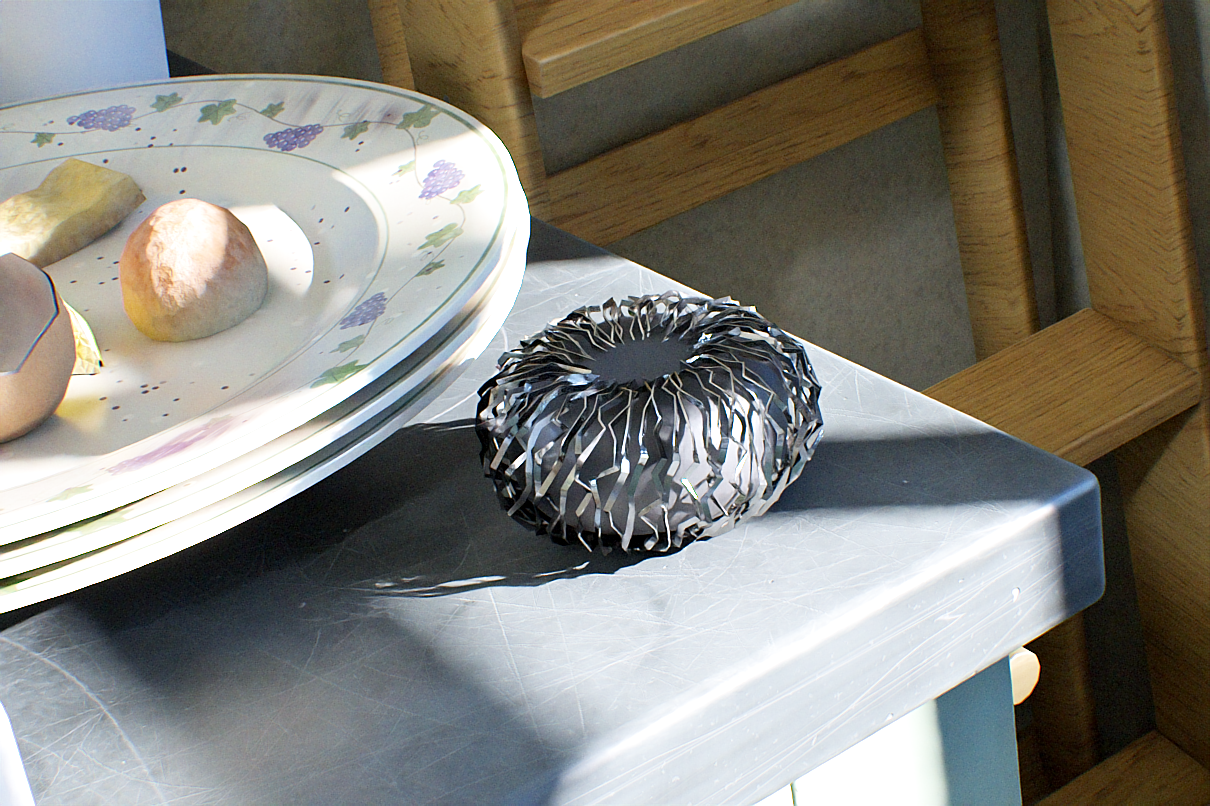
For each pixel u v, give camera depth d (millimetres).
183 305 504
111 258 563
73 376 502
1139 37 1085
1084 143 1154
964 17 1159
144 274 506
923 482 445
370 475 485
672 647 407
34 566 412
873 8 1211
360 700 408
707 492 421
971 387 1154
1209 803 1280
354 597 440
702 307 454
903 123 1251
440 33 900
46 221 568
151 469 423
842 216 1246
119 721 414
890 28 1222
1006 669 472
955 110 1199
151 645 436
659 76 1140
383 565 450
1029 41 1289
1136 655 1449
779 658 402
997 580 430
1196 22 1181
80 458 464
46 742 412
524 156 900
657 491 425
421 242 513
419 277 491
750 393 425
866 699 418
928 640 423
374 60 1040
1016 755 484
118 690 424
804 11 1183
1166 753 1314
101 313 532
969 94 1183
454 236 506
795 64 1191
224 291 507
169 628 441
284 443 439
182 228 508
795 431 460
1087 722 1372
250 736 403
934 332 1320
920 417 469
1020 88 1297
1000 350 1260
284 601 443
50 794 397
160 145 610
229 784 391
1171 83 1105
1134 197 1139
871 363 1297
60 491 425
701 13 918
